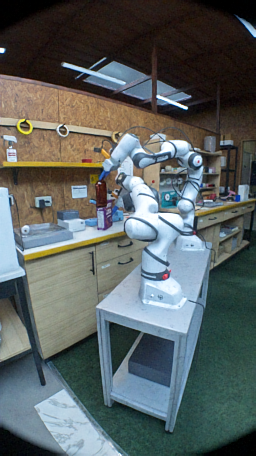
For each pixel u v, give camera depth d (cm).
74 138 172.1
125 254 161.8
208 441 82.4
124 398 96.8
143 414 100.6
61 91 156.3
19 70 291.5
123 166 213.2
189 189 145.0
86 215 193.6
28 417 94.9
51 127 155.4
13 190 146.9
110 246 149.2
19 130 137.1
